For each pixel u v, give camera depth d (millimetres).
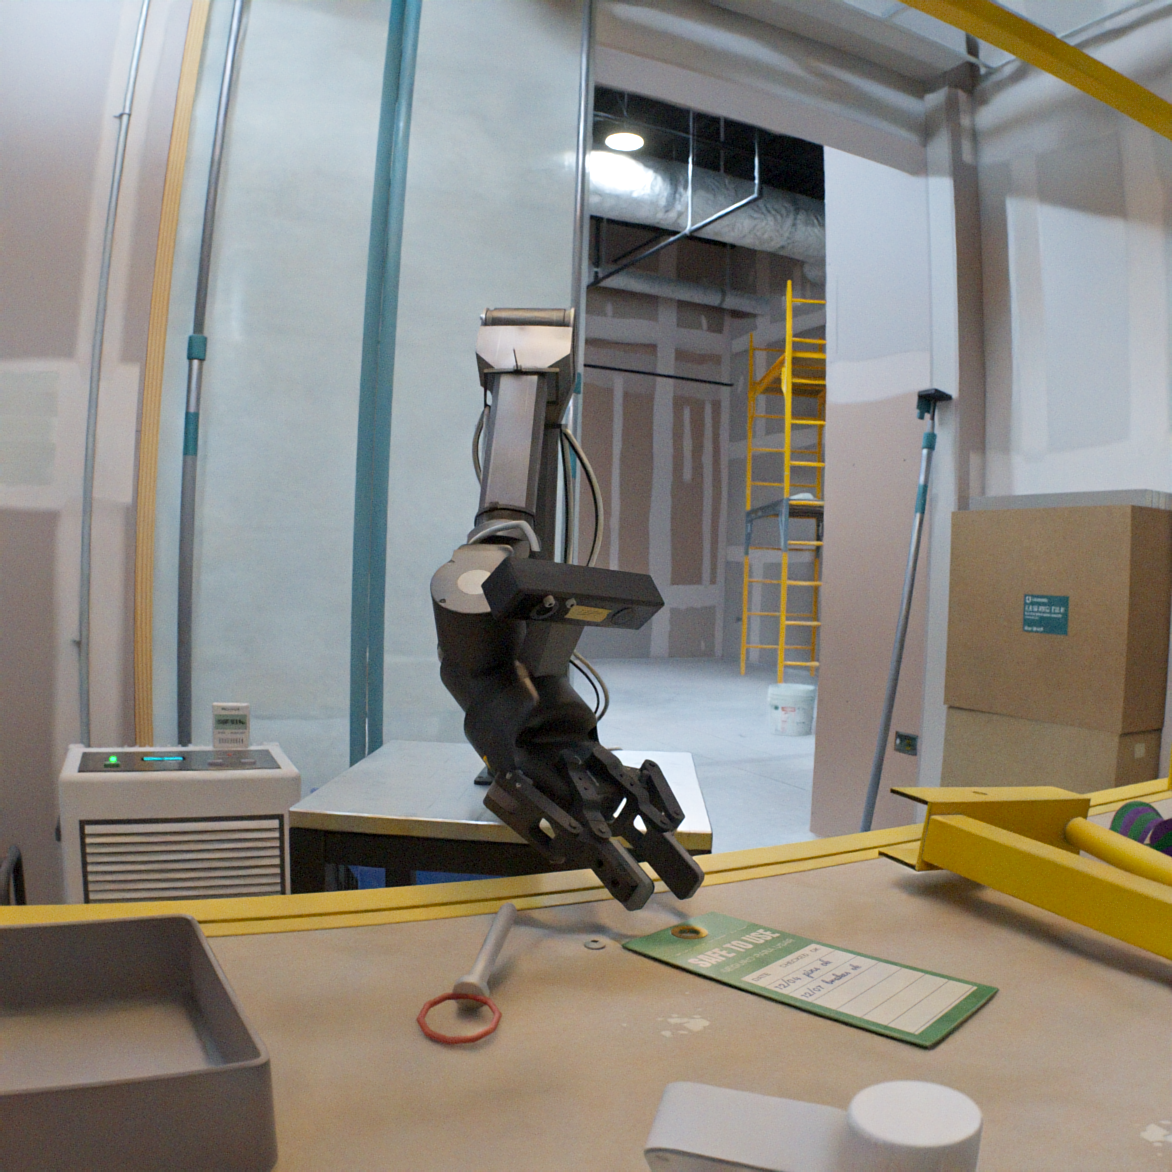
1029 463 2735
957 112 2830
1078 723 2333
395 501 9765
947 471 2882
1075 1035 394
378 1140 314
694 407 11238
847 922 559
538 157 2295
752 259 11018
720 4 2544
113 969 389
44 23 1708
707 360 11295
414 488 2201
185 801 1472
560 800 575
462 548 645
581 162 2265
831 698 3547
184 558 1912
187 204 1939
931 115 2883
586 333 10610
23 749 1783
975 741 2655
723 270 11356
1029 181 2684
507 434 779
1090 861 513
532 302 2307
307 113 2041
